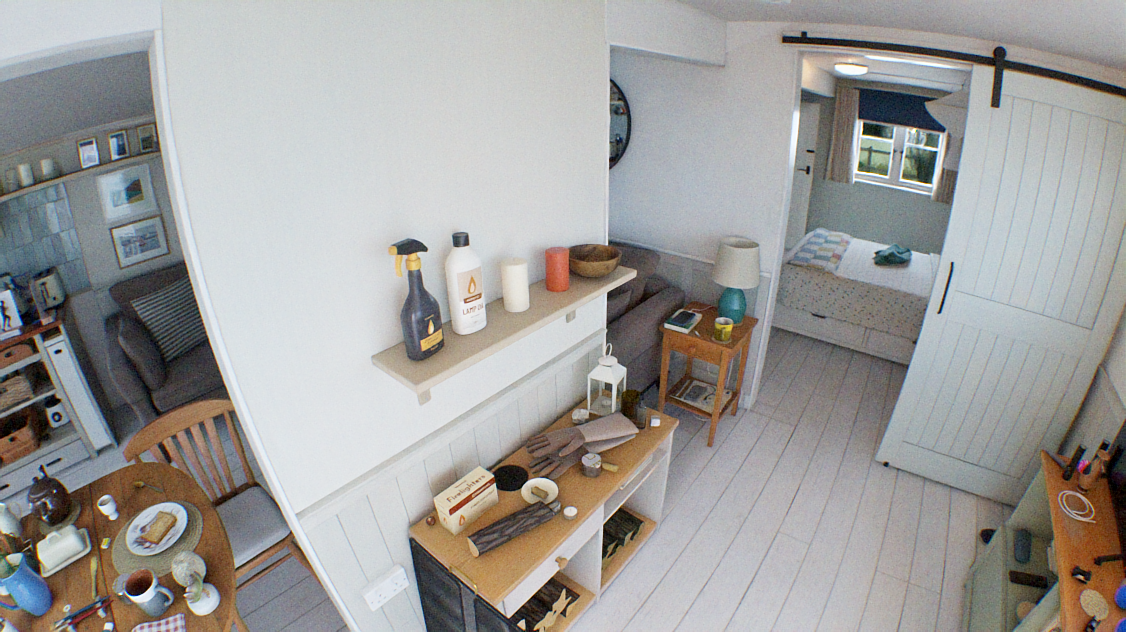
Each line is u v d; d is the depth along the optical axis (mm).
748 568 1720
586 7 1291
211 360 2299
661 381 2480
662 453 1715
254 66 672
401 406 1146
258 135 718
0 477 1479
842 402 2723
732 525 1936
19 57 350
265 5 647
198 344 2469
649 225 2729
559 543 1200
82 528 854
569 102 1353
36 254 1877
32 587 584
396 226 1013
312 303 894
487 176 1186
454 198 1122
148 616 711
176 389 2065
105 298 2326
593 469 1406
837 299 3220
